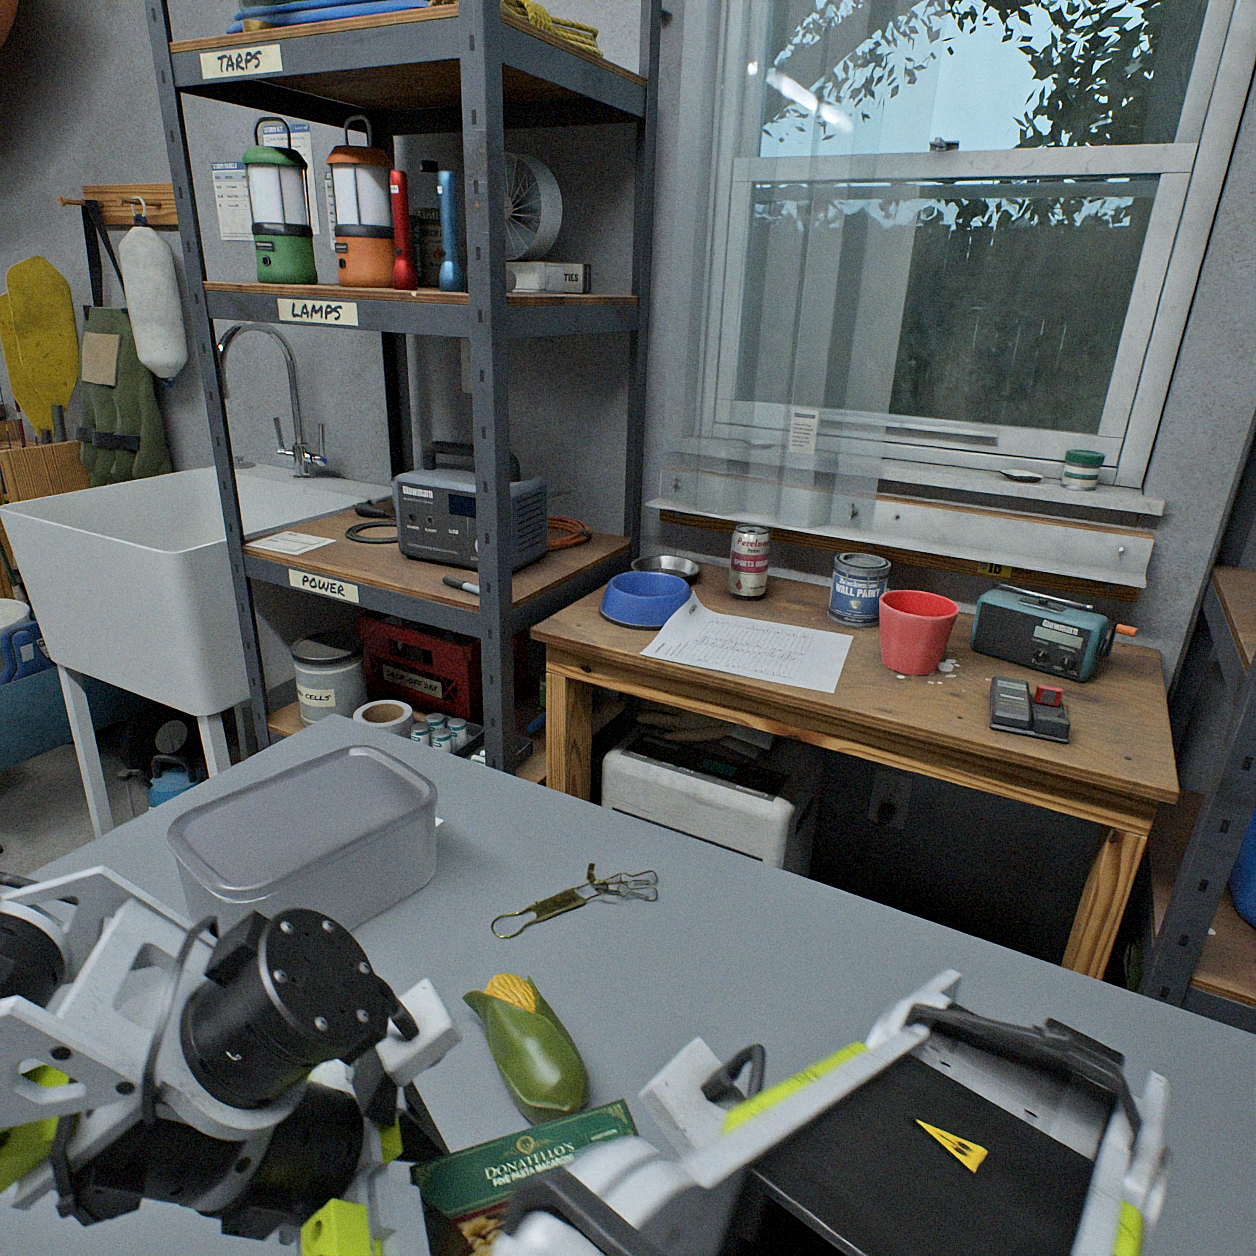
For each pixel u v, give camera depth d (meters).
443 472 1.434
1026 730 1.033
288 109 1.434
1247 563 1.220
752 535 1.400
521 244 1.378
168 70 1.225
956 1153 0.192
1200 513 1.228
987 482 1.324
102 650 1.684
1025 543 1.319
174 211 1.989
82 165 2.116
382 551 1.503
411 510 1.414
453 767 1.089
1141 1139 0.236
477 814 0.996
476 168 1.041
